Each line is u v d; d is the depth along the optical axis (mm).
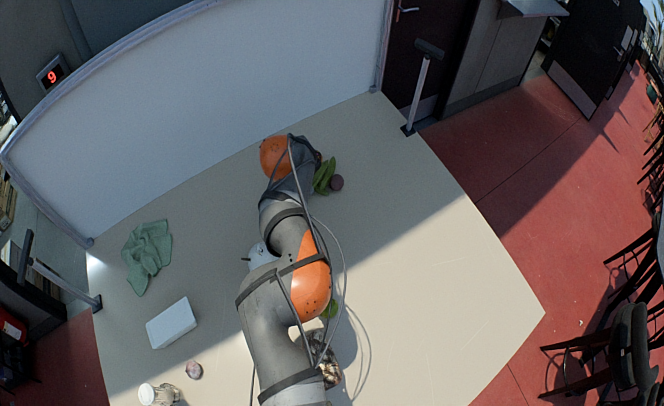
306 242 627
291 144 811
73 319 1557
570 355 1459
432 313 965
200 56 866
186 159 1139
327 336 935
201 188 1200
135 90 799
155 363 868
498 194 2050
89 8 570
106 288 981
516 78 2575
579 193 2074
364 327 948
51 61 594
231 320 953
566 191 2080
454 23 1667
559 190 2082
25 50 485
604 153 2345
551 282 1714
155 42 735
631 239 1841
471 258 1056
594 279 1696
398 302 986
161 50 766
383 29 1200
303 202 588
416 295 996
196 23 775
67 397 1285
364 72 1363
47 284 1499
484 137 2320
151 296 979
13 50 427
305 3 934
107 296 966
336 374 802
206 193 1188
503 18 1643
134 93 804
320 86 1281
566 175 2163
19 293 1065
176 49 796
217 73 952
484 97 2504
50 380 1306
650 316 1435
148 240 1063
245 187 1200
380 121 1376
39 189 735
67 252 1795
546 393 1309
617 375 735
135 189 1070
